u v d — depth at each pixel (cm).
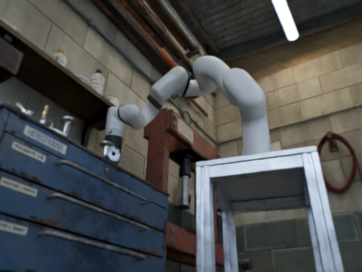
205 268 79.4
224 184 104.8
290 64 302.0
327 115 254.3
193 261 165.5
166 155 149.2
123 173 99.1
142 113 140.1
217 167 91.0
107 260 84.0
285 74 293.1
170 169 217.4
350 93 251.9
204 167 92.2
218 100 323.8
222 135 302.2
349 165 228.3
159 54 227.3
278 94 287.5
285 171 85.7
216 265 164.8
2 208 63.7
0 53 47.7
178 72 132.5
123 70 198.4
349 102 248.8
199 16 305.8
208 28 317.1
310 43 300.0
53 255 70.8
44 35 149.2
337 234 213.6
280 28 311.2
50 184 74.7
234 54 325.3
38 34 146.2
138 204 101.0
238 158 89.9
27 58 119.1
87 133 153.3
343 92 255.1
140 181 105.6
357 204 214.9
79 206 80.5
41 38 147.2
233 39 328.8
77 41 168.0
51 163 76.5
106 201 89.2
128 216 95.5
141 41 210.4
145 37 207.3
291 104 276.0
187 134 165.6
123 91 192.4
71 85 132.4
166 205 115.4
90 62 172.6
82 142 151.0
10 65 48.7
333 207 222.2
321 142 239.2
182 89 137.8
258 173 87.2
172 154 172.6
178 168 227.2
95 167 89.3
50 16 155.6
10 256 62.7
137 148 190.5
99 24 188.3
